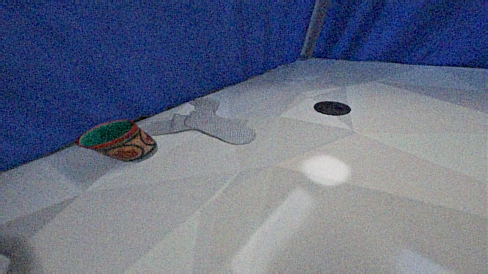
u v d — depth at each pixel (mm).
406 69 553
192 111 414
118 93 358
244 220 181
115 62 308
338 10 630
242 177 232
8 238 189
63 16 230
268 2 458
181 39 373
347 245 153
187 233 175
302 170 232
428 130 279
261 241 162
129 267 154
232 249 159
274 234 166
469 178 198
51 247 176
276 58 676
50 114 301
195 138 325
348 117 337
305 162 244
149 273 149
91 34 262
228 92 528
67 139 350
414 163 224
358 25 622
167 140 328
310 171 229
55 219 204
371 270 137
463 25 460
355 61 702
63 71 276
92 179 256
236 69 544
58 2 220
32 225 200
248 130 323
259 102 440
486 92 370
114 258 162
